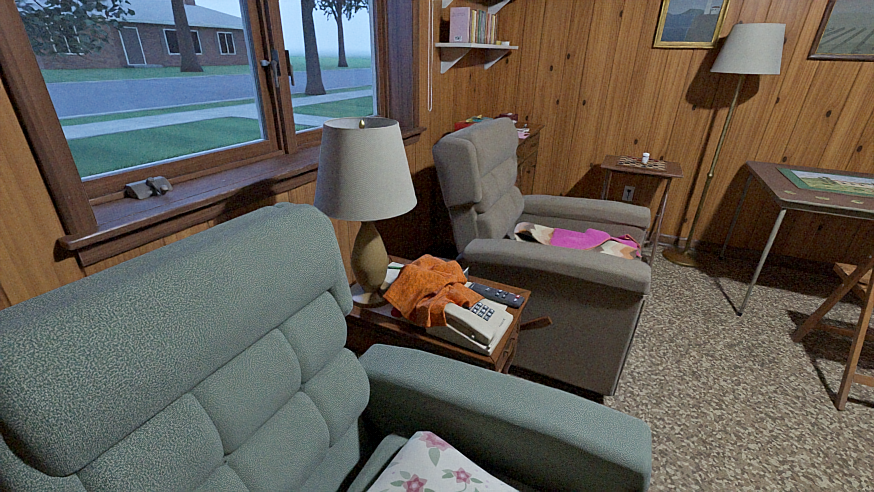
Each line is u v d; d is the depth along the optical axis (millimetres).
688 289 2512
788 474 1410
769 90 2493
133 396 516
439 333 1133
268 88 1526
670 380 1805
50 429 443
